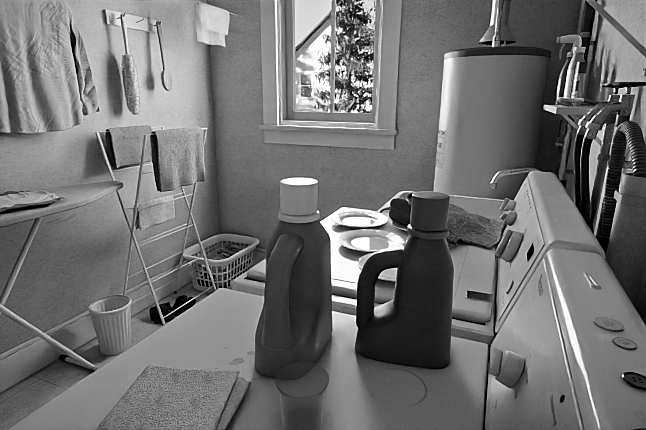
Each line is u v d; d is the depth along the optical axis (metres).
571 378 0.348
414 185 2.663
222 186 3.240
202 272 2.835
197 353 0.652
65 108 1.967
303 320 0.610
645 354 0.357
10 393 1.908
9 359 1.929
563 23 2.160
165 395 0.542
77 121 2.039
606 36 1.437
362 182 2.792
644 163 0.730
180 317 0.757
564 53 2.189
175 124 2.759
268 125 2.907
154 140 2.124
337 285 0.862
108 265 2.397
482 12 2.286
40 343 2.057
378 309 0.665
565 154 1.724
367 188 2.789
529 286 0.607
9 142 1.842
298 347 0.584
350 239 1.109
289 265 0.566
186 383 0.565
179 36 2.703
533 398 0.401
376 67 2.653
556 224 0.721
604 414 0.291
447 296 0.594
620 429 0.276
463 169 2.007
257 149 3.039
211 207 3.210
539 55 1.834
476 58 1.867
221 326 0.729
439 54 2.420
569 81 1.443
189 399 0.536
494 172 1.952
